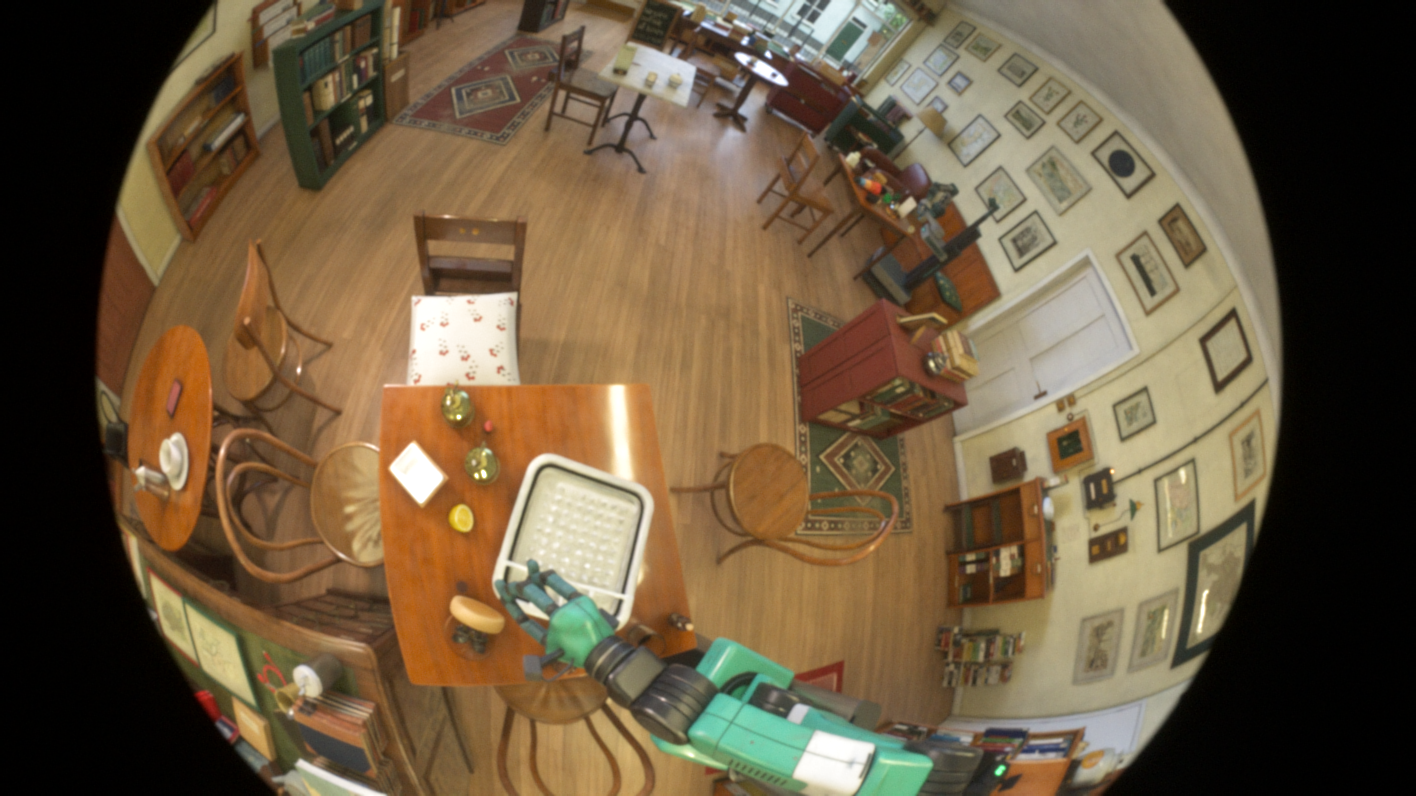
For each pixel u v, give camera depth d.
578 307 1.911
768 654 1.511
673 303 2.189
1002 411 2.602
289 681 0.229
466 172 1.945
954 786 0.105
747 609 1.590
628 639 0.738
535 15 2.925
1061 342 2.117
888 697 1.597
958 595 2.095
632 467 0.941
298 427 1.009
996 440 2.534
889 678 1.670
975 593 2.149
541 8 2.847
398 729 0.379
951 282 3.152
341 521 0.716
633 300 2.078
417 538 0.635
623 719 1.118
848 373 1.944
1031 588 1.513
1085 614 1.098
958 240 2.518
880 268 3.109
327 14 0.588
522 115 2.372
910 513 2.331
